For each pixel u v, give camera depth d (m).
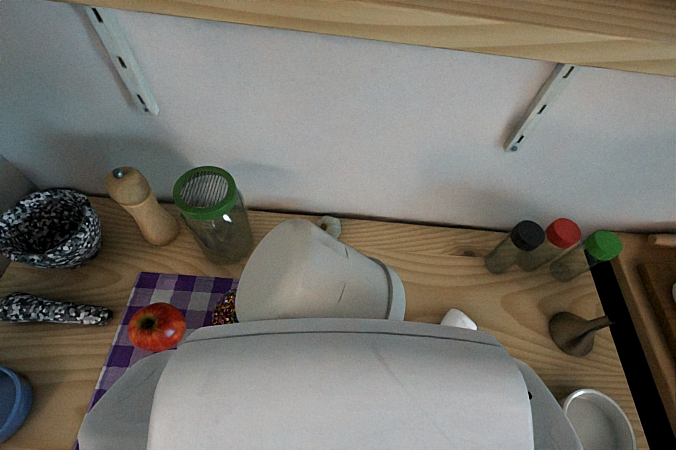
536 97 0.409
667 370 0.529
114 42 0.361
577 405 0.503
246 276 0.216
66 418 0.441
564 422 0.140
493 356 0.061
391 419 0.055
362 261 0.215
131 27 0.359
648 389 0.559
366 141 0.486
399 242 0.618
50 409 0.445
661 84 0.390
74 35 0.369
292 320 0.069
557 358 0.542
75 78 0.415
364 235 0.618
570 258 0.637
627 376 0.599
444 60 0.376
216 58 0.385
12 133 0.501
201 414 0.055
